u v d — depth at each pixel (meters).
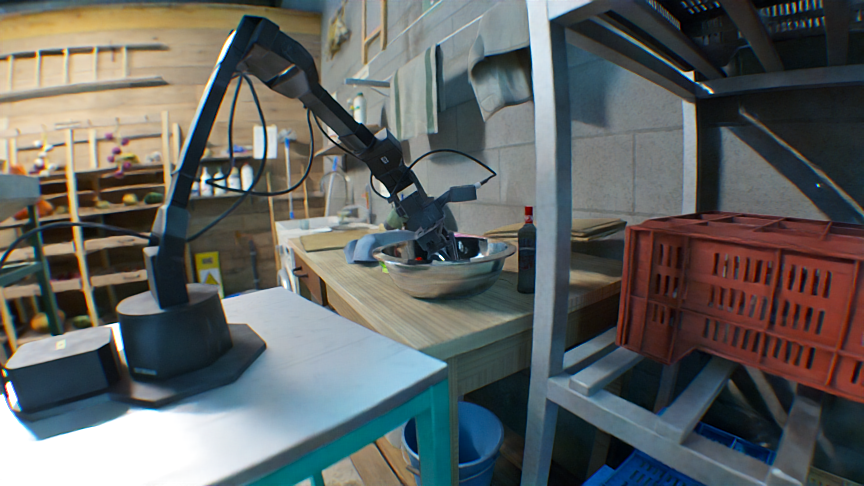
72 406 0.229
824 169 0.409
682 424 0.254
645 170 0.728
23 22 1.608
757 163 0.513
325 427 0.259
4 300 1.550
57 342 0.259
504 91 0.901
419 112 1.267
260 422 0.259
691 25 0.508
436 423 0.360
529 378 1.154
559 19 0.318
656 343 0.376
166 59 2.388
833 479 0.332
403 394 0.318
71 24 1.863
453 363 0.463
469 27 1.192
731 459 0.215
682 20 0.517
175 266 0.312
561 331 0.389
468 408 0.998
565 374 0.394
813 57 0.385
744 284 0.279
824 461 0.397
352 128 0.517
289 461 0.232
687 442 0.248
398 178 0.608
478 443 0.980
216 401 0.283
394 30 1.717
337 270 0.827
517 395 1.218
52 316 0.985
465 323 0.485
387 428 0.308
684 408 0.275
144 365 0.292
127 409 0.249
